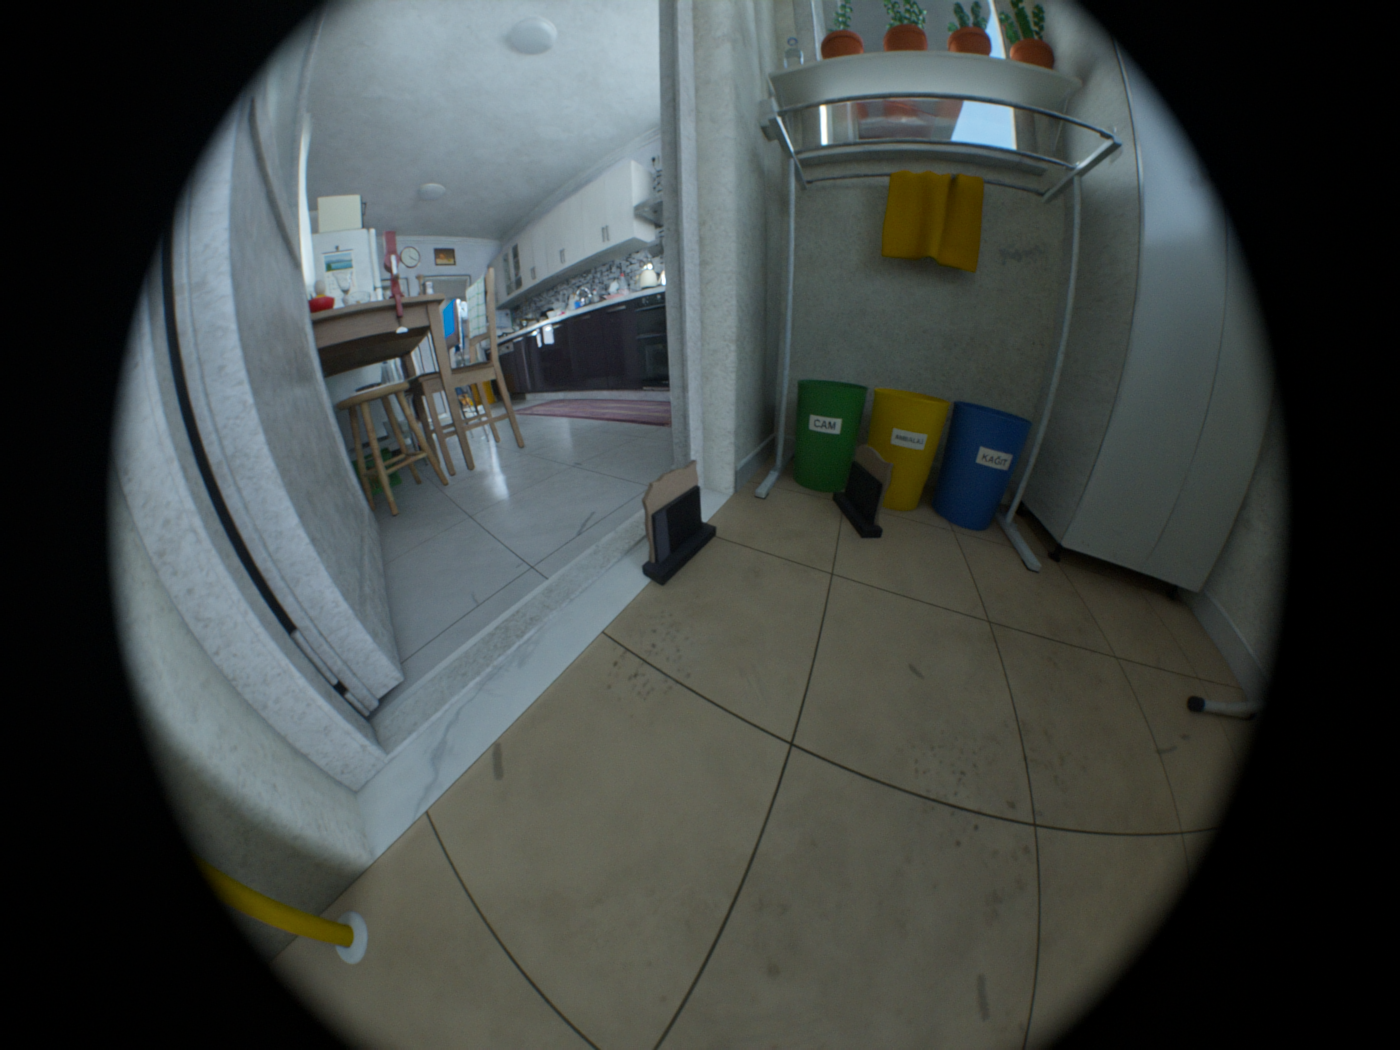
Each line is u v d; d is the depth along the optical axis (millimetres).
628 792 249
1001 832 150
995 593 435
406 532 705
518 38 633
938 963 81
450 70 654
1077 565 449
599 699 341
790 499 810
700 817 229
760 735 299
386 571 541
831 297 823
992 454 531
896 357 793
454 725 283
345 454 553
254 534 126
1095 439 345
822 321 873
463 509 826
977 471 572
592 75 1123
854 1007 75
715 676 370
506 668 368
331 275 955
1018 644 332
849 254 734
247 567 171
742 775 263
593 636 429
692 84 389
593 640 422
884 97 286
